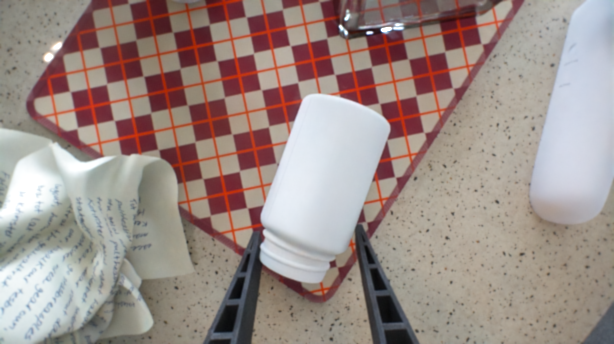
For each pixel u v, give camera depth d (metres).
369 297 0.127
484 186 0.189
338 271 0.185
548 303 0.187
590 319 0.187
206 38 0.187
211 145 0.186
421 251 0.188
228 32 0.187
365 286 0.138
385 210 0.185
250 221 0.185
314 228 0.137
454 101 0.186
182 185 0.186
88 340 0.173
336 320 0.188
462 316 0.187
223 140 0.186
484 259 0.188
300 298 0.188
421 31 0.187
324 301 0.184
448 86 0.186
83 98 0.187
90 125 0.186
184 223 0.189
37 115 0.187
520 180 0.189
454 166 0.189
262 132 0.186
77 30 0.187
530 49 0.190
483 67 0.190
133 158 0.160
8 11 0.191
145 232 0.187
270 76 0.187
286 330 0.188
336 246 0.143
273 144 0.186
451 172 0.189
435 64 0.186
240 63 0.187
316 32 0.187
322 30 0.187
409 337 0.109
